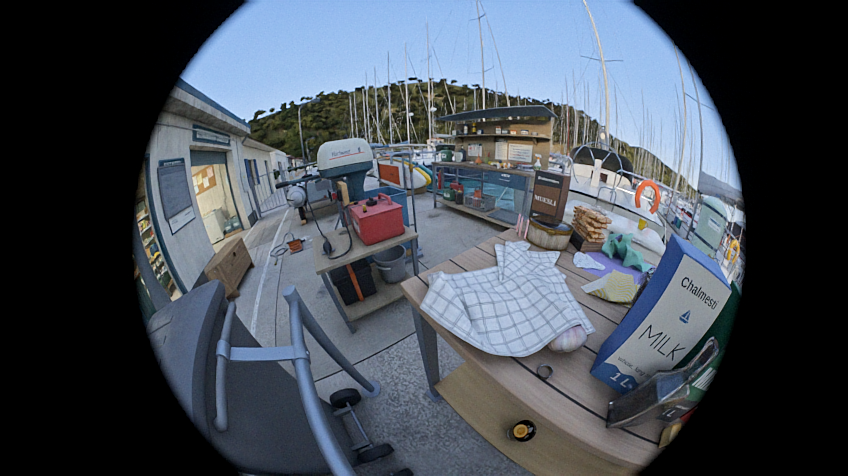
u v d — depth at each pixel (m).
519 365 0.189
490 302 0.263
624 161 3.572
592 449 0.056
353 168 1.297
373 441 0.477
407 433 0.541
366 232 0.955
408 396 0.728
